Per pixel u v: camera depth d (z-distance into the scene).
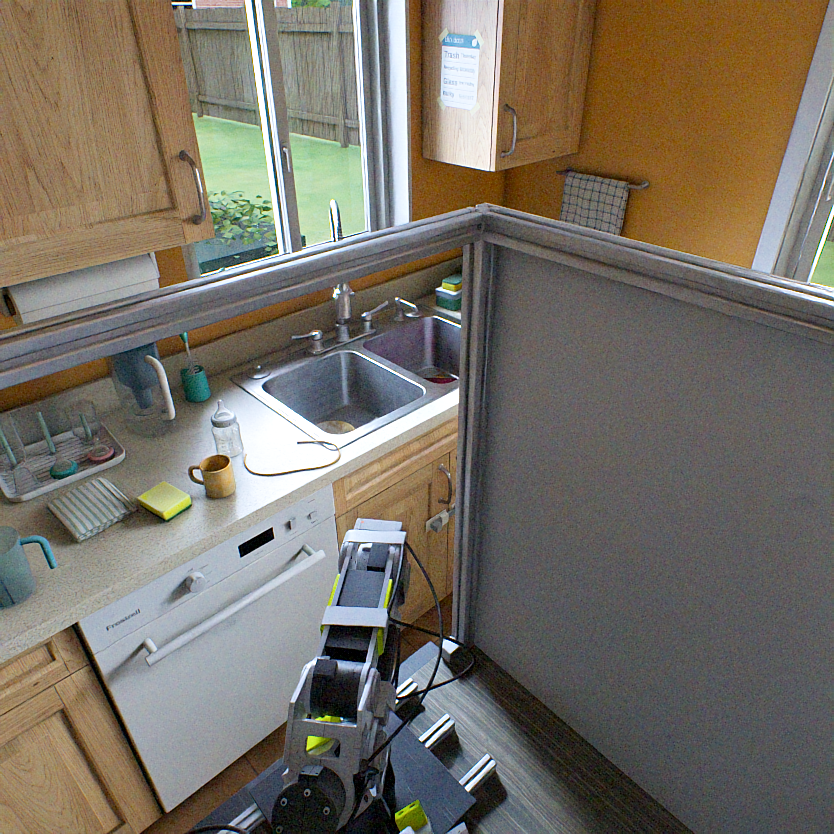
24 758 1.238
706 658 0.721
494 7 1.700
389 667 0.811
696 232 1.979
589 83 2.046
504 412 0.821
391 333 2.107
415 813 0.670
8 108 1.041
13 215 1.105
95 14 1.072
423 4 1.865
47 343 0.435
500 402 0.819
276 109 1.801
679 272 0.539
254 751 1.837
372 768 0.641
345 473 1.509
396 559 0.812
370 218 2.247
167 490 1.364
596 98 2.048
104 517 1.311
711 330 0.569
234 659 1.534
